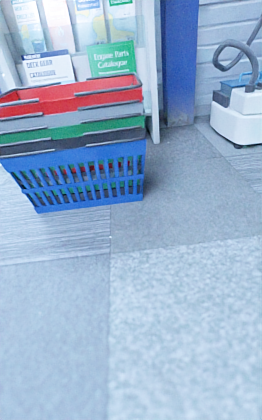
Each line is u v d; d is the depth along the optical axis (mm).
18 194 944
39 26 999
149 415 349
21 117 587
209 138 1198
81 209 808
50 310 509
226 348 410
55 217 787
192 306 481
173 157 1060
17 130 607
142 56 1042
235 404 348
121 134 637
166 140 1237
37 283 572
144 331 451
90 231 709
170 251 609
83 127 619
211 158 1012
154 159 1065
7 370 421
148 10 881
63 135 630
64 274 586
